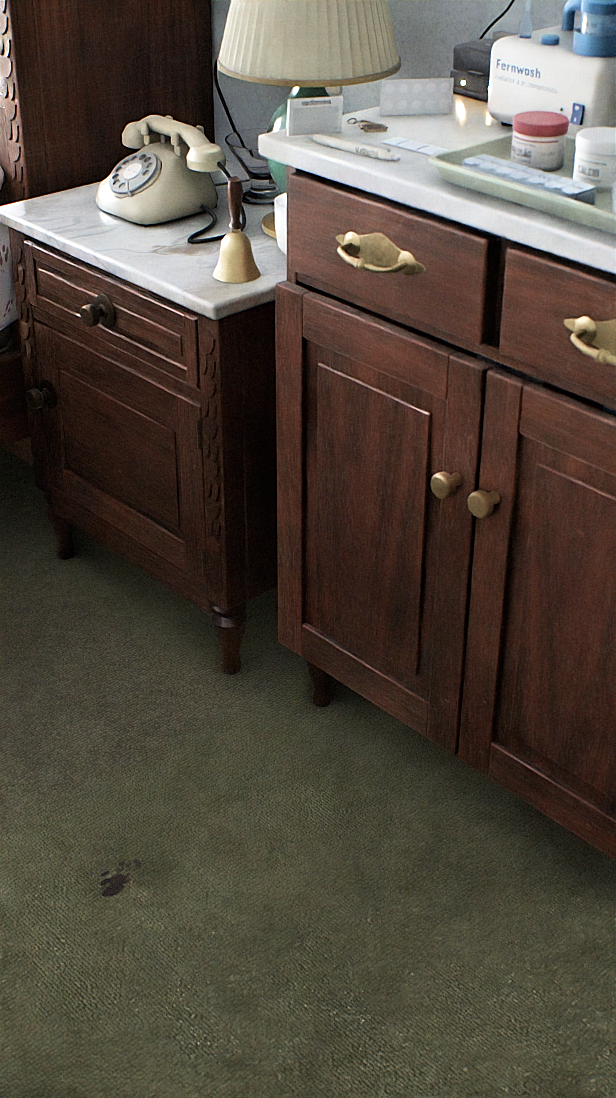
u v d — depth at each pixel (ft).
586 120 5.195
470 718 5.770
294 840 6.054
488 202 4.755
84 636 7.313
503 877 5.872
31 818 6.162
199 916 5.684
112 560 7.931
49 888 5.810
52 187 7.210
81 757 6.507
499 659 5.528
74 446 7.282
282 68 5.942
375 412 5.548
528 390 4.901
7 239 7.211
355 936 5.598
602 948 5.547
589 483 4.875
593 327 4.600
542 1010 5.290
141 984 5.390
